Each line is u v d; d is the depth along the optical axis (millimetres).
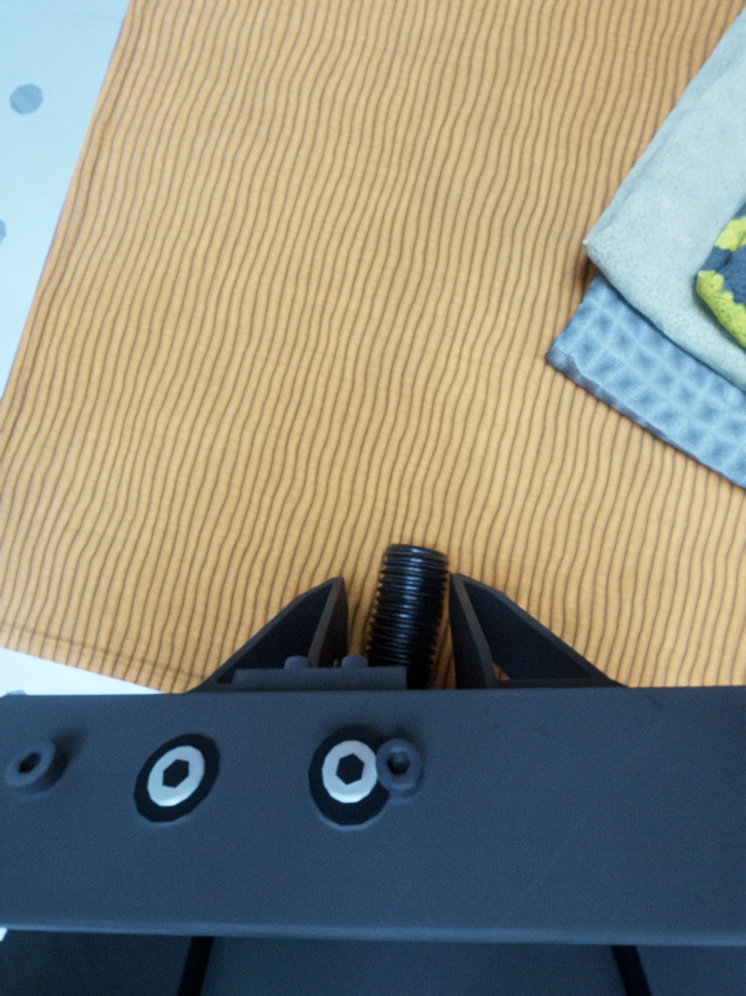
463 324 135
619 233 110
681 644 127
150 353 136
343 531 131
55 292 138
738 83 116
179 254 138
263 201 139
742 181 118
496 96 140
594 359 122
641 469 131
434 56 142
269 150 140
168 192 140
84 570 132
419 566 110
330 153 140
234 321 136
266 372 135
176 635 130
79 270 138
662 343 123
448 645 128
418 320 135
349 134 140
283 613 101
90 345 136
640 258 112
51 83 146
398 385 134
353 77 141
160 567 131
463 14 142
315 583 130
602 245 112
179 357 136
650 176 114
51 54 147
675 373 123
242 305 137
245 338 136
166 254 138
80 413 135
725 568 129
